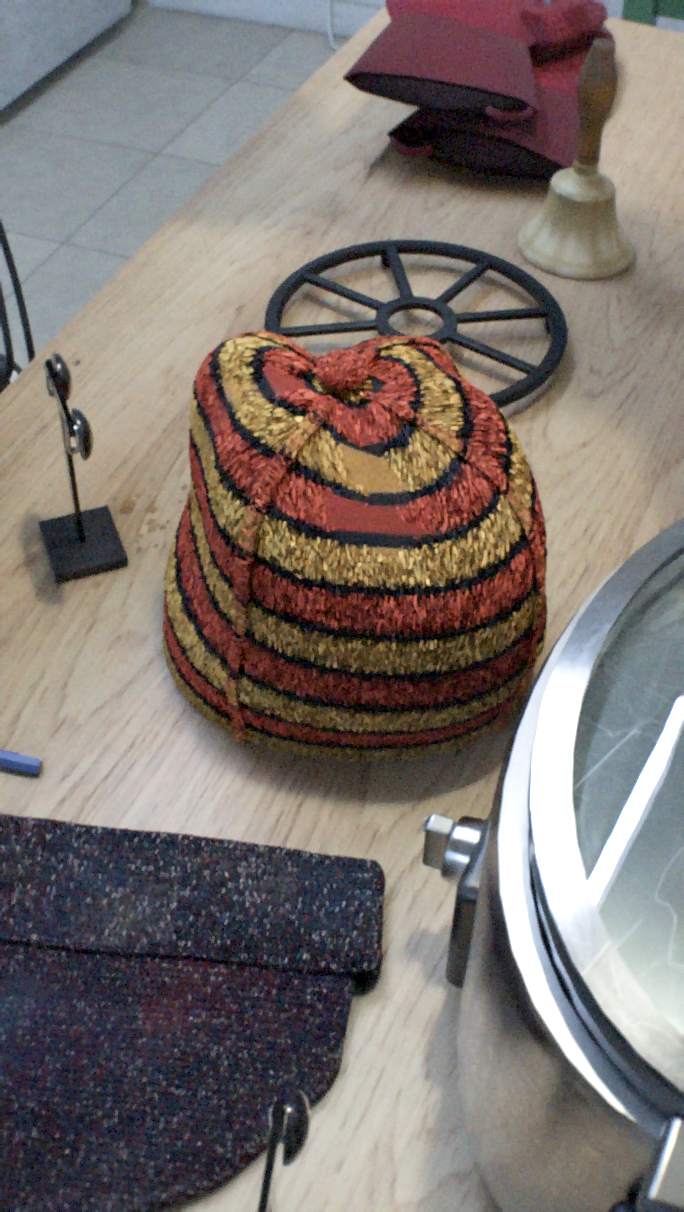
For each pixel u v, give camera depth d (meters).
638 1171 0.408
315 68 2.837
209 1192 0.549
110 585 0.778
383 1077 0.584
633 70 1.214
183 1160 0.548
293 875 0.630
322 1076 0.576
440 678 0.643
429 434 0.640
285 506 0.625
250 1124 0.559
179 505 0.822
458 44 1.067
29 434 0.865
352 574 0.624
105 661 0.741
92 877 0.622
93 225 2.420
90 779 0.690
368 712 0.656
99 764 0.696
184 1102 0.561
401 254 0.999
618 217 1.038
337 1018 0.594
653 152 1.109
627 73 1.209
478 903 0.498
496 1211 0.543
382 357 0.664
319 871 0.634
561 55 1.149
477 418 0.650
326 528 0.623
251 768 0.695
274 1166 0.451
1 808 0.678
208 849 0.633
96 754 0.700
